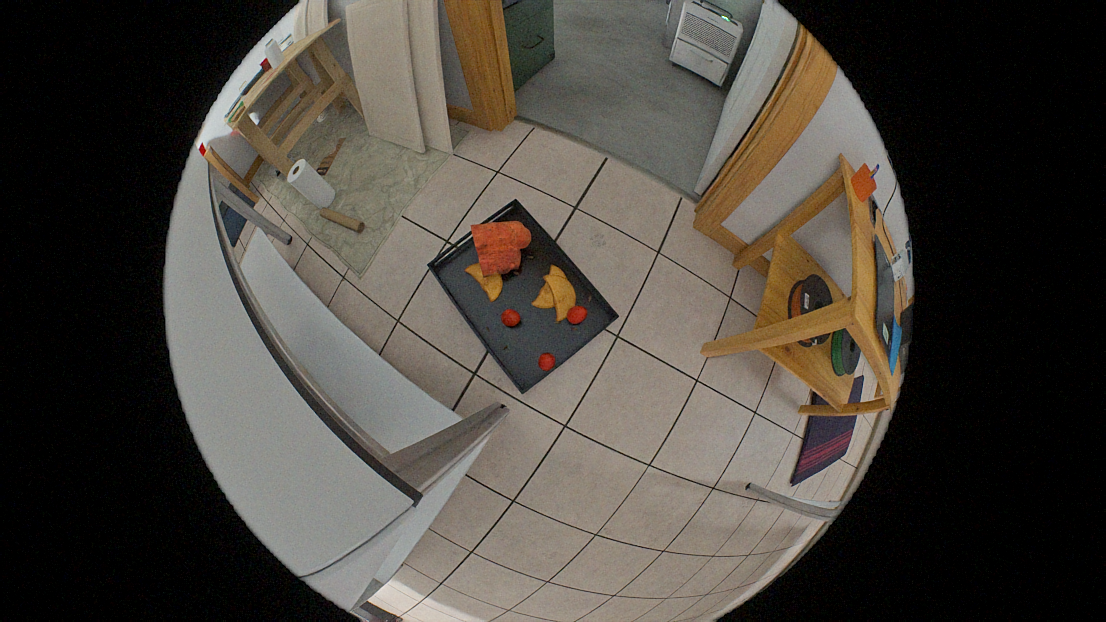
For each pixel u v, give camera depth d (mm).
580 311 933
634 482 861
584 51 1339
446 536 821
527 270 1032
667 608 618
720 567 679
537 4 873
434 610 665
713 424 891
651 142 1158
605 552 787
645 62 1314
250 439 98
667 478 856
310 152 1265
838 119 270
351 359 756
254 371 167
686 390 928
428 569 766
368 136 1241
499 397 951
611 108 1210
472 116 1141
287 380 210
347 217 1086
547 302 994
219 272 214
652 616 606
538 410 938
